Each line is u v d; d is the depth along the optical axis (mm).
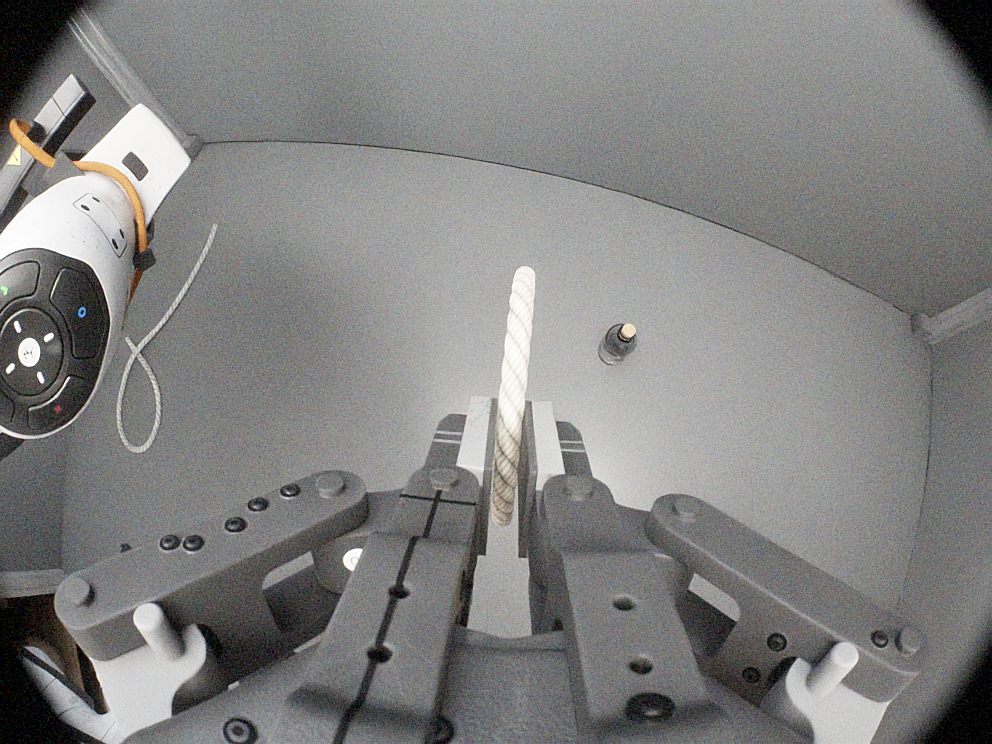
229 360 602
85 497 553
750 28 283
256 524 56
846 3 185
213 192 677
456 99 532
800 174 450
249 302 622
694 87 396
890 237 455
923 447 541
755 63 324
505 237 631
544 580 75
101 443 576
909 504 520
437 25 400
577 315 604
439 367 592
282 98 566
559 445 91
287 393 589
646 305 605
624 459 561
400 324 607
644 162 560
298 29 411
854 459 546
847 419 561
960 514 398
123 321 128
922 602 412
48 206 83
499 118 554
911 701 298
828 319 597
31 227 71
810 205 495
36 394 83
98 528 540
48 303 80
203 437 577
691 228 632
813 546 521
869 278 572
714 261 619
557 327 601
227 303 623
